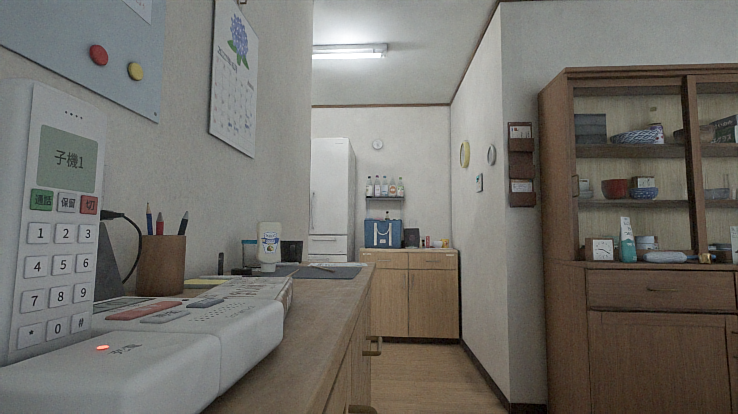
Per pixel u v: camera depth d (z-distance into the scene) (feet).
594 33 7.391
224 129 3.450
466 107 10.746
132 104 2.233
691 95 6.108
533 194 7.060
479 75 9.238
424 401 7.336
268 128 4.829
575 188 6.183
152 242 2.034
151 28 2.411
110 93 2.058
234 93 3.672
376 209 13.353
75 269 0.695
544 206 6.985
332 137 13.704
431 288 11.369
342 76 11.333
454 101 12.690
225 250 3.562
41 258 0.627
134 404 0.497
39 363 0.555
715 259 5.923
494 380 7.859
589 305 5.455
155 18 2.453
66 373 0.521
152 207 2.457
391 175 13.430
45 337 0.637
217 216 3.392
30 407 0.501
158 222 2.028
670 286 5.405
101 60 1.953
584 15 7.437
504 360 7.193
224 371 0.738
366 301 2.662
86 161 0.721
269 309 1.007
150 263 2.024
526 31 7.486
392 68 10.769
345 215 10.876
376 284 11.490
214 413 0.698
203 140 3.130
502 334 7.320
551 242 6.682
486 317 8.499
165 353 0.605
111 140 2.093
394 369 9.101
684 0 7.333
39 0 1.643
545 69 7.390
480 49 9.153
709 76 6.117
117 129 2.139
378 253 11.573
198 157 3.049
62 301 0.666
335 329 1.341
